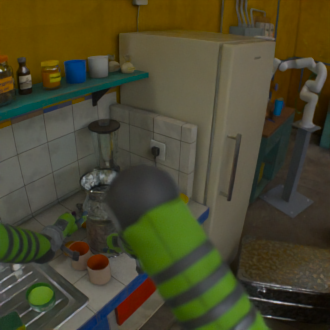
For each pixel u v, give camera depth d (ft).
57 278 3.191
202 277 1.116
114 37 4.434
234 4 7.325
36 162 3.940
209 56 3.694
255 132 5.240
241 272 5.535
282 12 10.928
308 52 13.769
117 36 4.477
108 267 3.127
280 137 9.345
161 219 1.176
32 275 3.209
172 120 4.226
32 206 4.089
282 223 8.637
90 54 4.170
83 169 4.753
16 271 3.222
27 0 3.045
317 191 10.238
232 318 1.072
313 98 7.827
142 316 4.456
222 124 3.971
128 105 4.884
